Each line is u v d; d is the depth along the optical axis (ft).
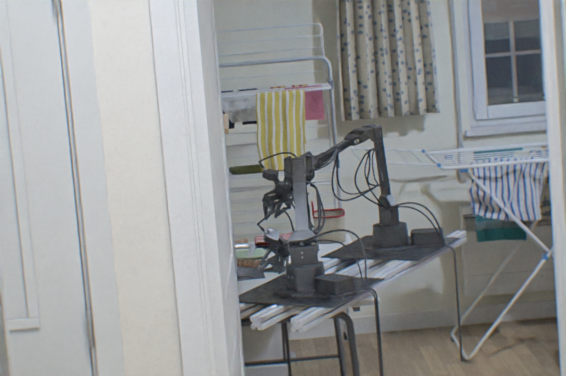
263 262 16.333
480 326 23.246
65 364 10.931
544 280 23.084
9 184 10.745
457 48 22.876
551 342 21.961
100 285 10.821
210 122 11.810
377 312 14.668
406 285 23.343
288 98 20.676
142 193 10.781
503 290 23.096
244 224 23.144
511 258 23.024
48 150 10.721
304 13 22.741
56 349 10.915
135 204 10.790
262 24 22.745
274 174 16.473
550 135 10.907
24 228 10.774
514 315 23.414
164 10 10.573
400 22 22.312
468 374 20.651
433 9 22.787
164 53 10.613
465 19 23.067
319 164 16.324
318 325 23.348
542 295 23.425
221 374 11.471
